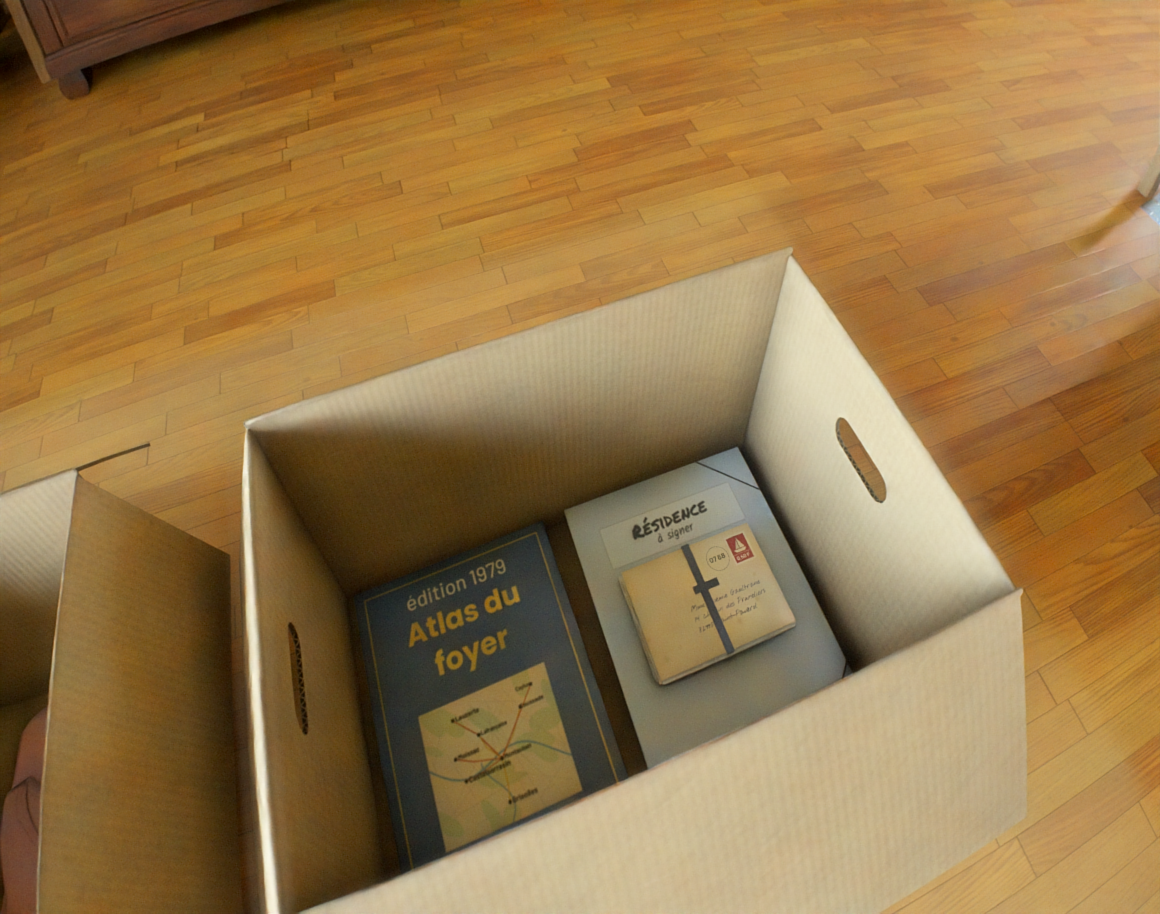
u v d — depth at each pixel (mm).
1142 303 1030
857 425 613
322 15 1651
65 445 943
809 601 732
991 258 1089
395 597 767
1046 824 639
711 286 647
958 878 621
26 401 994
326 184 1249
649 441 790
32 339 1069
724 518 790
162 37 1503
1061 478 858
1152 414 909
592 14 1579
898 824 455
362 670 744
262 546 520
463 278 1095
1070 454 877
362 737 690
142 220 1226
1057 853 623
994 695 461
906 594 597
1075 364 962
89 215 1249
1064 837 631
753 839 428
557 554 819
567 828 396
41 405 988
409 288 1087
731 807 421
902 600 605
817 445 689
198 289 1109
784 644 708
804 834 437
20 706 726
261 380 994
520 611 753
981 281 1059
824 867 445
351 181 1250
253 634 472
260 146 1334
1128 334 993
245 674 584
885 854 456
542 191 1210
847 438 903
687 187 1203
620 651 710
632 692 687
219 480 901
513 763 668
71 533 513
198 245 1173
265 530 538
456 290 1081
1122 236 1121
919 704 445
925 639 442
